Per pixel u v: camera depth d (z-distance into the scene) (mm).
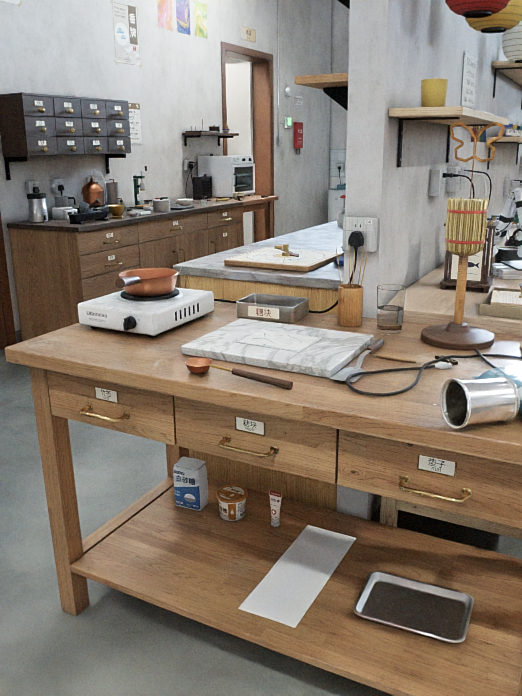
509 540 2051
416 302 1804
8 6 3711
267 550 1740
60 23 4078
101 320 1600
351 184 1694
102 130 4249
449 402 1074
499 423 1059
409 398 1170
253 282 1964
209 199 5520
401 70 1682
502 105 3238
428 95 1602
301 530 1831
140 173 4999
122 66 4649
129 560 1701
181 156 5444
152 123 5044
